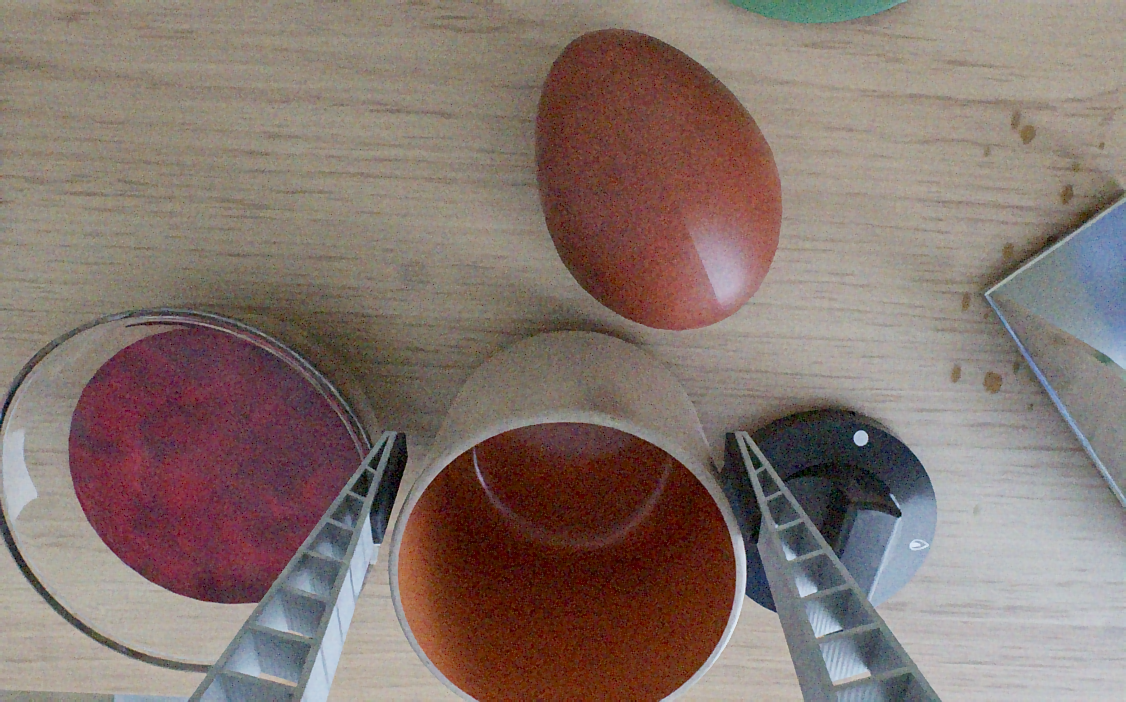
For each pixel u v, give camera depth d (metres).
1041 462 0.253
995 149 0.229
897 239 0.236
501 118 0.229
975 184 0.231
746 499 0.175
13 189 0.237
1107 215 0.227
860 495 0.220
